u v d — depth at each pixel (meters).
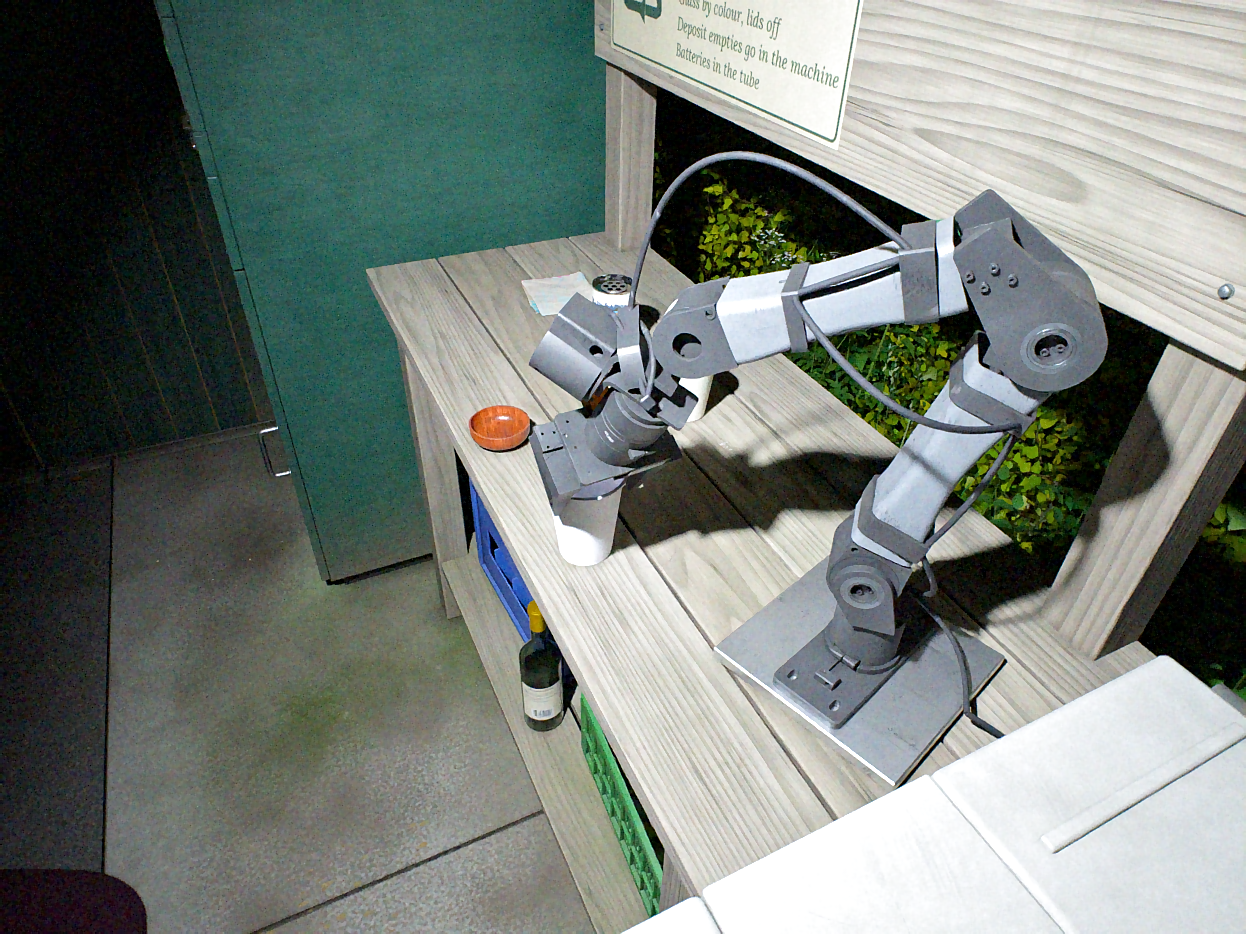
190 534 2.188
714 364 0.636
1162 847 0.547
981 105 0.748
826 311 0.580
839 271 0.586
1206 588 1.292
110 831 1.537
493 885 1.474
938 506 0.647
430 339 1.308
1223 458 0.678
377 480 1.884
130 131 2.025
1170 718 0.629
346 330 1.651
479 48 1.465
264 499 2.310
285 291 1.554
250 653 1.877
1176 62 0.591
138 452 2.469
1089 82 0.652
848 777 0.709
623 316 0.687
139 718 1.733
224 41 1.296
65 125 1.962
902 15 0.804
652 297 1.448
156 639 1.902
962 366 0.600
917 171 0.836
